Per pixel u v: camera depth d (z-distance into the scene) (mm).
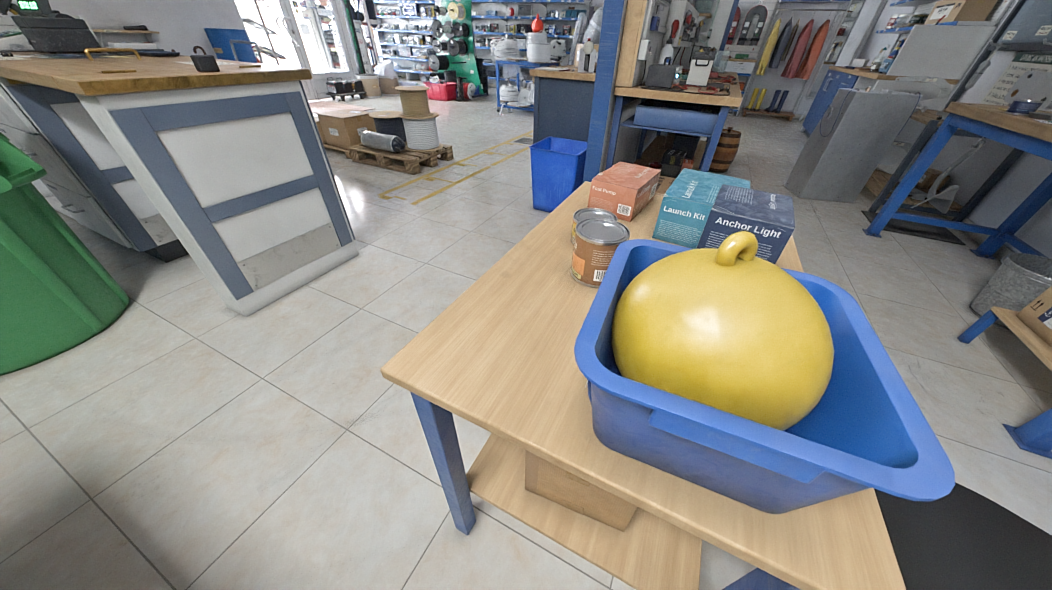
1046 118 1476
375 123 3272
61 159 1428
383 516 893
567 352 496
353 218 2302
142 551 816
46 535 834
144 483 936
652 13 1763
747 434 243
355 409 1143
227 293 1415
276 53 4343
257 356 1310
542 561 829
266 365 1277
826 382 294
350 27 6197
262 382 1216
